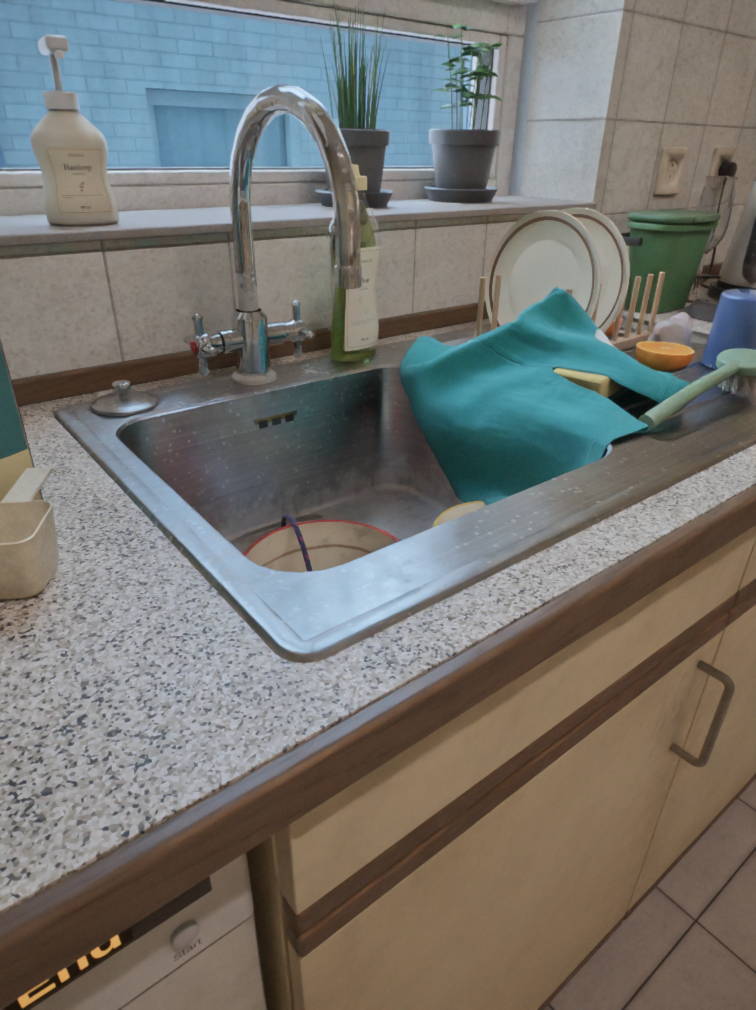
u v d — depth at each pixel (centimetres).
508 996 76.0
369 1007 51.9
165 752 31.1
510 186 130.3
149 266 74.8
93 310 72.9
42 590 41.8
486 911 60.0
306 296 88.9
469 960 62.4
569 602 42.0
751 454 62.9
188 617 40.0
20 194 81.0
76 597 41.5
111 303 73.8
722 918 112.5
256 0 89.2
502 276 93.7
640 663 59.6
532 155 124.4
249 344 76.0
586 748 59.4
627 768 69.7
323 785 32.1
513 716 47.3
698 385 71.8
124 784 29.5
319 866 38.8
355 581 43.1
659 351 83.4
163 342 79.2
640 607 54.1
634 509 52.9
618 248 85.5
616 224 124.2
